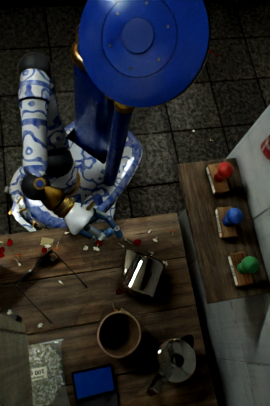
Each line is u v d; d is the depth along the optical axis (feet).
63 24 7.687
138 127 7.187
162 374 3.310
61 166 4.294
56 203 3.316
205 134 7.329
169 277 3.847
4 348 1.312
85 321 3.685
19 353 1.629
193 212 2.755
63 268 3.811
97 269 3.852
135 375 3.595
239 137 7.407
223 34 8.144
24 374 1.697
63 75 7.323
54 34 7.585
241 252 2.640
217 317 3.749
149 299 3.624
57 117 3.945
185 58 2.655
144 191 6.806
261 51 8.135
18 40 7.433
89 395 3.450
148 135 7.163
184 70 2.682
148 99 2.811
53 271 3.789
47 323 3.635
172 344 3.377
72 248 3.884
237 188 2.860
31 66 3.433
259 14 8.450
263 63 8.043
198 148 7.215
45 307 3.677
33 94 3.307
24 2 7.720
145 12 2.627
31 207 4.829
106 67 2.811
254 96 7.752
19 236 3.852
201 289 4.110
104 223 4.008
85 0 7.936
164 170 6.983
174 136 7.229
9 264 3.755
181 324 3.794
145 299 3.703
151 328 3.745
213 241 2.707
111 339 3.643
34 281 3.738
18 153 6.717
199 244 2.686
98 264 3.868
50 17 7.698
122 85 2.816
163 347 3.363
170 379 3.303
